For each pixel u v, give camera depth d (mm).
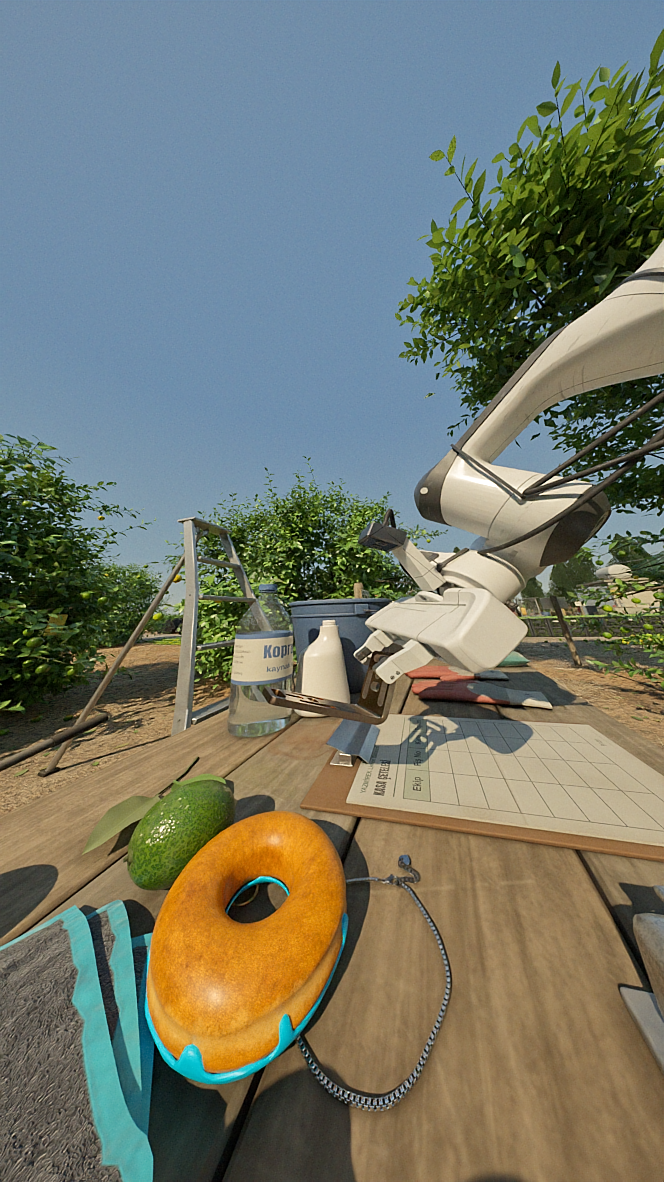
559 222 1368
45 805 244
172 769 295
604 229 1370
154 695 2664
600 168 1206
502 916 143
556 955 126
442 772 264
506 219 1389
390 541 275
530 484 233
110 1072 90
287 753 319
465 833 197
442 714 422
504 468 262
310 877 140
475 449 274
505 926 138
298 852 155
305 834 164
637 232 1440
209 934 116
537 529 220
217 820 178
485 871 168
